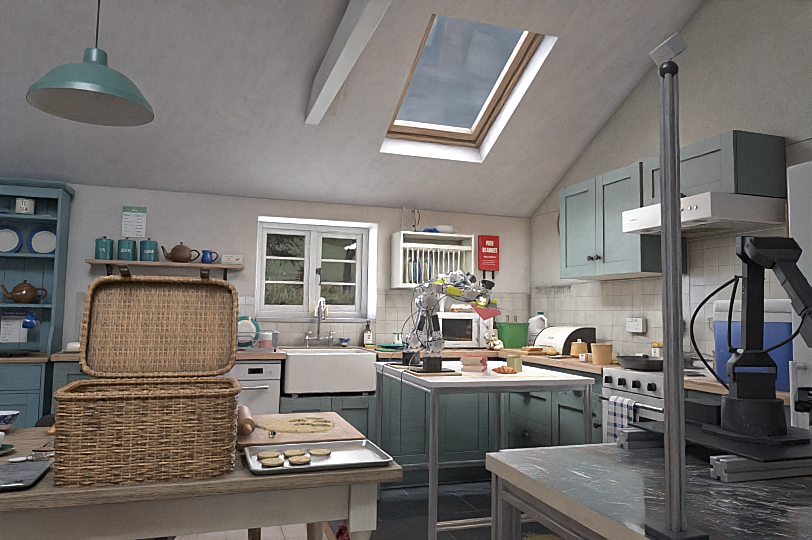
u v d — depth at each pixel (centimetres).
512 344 438.0
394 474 162.2
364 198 452.4
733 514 93.4
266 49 323.9
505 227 497.6
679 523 82.9
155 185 408.8
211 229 422.4
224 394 151.7
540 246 488.3
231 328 189.0
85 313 174.0
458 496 382.1
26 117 343.2
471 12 320.2
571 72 367.4
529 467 120.0
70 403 140.8
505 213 495.6
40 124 349.1
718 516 92.4
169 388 175.1
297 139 387.6
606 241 357.5
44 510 141.0
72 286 392.1
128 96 180.2
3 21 290.1
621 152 395.8
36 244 382.9
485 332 442.8
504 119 402.2
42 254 365.8
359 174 426.8
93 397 141.7
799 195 205.3
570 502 100.6
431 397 274.9
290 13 306.6
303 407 375.7
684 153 299.9
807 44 273.7
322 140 391.4
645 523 88.7
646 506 96.6
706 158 287.4
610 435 287.0
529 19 329.0
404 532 317.5
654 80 368.6
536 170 449.6
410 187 447.8
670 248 85.1
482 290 317.2
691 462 126.3
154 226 410.5
